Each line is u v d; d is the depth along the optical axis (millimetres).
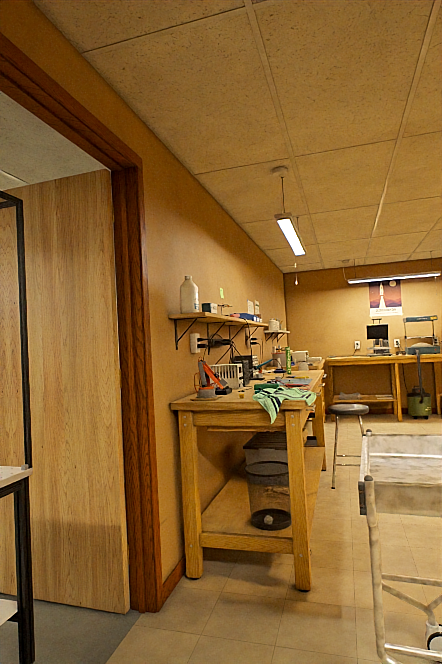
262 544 2046
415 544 2358
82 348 1962
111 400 1907
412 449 1650
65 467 1978
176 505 2164
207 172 2717
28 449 1612
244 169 2707
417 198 3469
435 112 2137
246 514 2358
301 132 2267
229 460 3155
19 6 1276
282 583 2047
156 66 1674
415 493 1121
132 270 1941
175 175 2450
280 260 5785
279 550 2022
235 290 3674
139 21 1440
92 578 1919
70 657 1626
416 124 2248
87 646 1682
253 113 2054
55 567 1984
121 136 1847
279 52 1632
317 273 6707
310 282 6735
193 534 2121
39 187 2061
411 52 1673
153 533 1887
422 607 1535
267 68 1717
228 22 1466
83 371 1958
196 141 2303
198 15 1428
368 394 6447
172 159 2421
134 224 1944
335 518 2757
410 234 4697
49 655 1643
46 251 2039
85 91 1594
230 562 2272
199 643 1665
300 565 1969
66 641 1718
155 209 2147
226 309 3347
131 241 1946
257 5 1395
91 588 1919
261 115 2076
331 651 1584
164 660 1584
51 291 2025
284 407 1977
